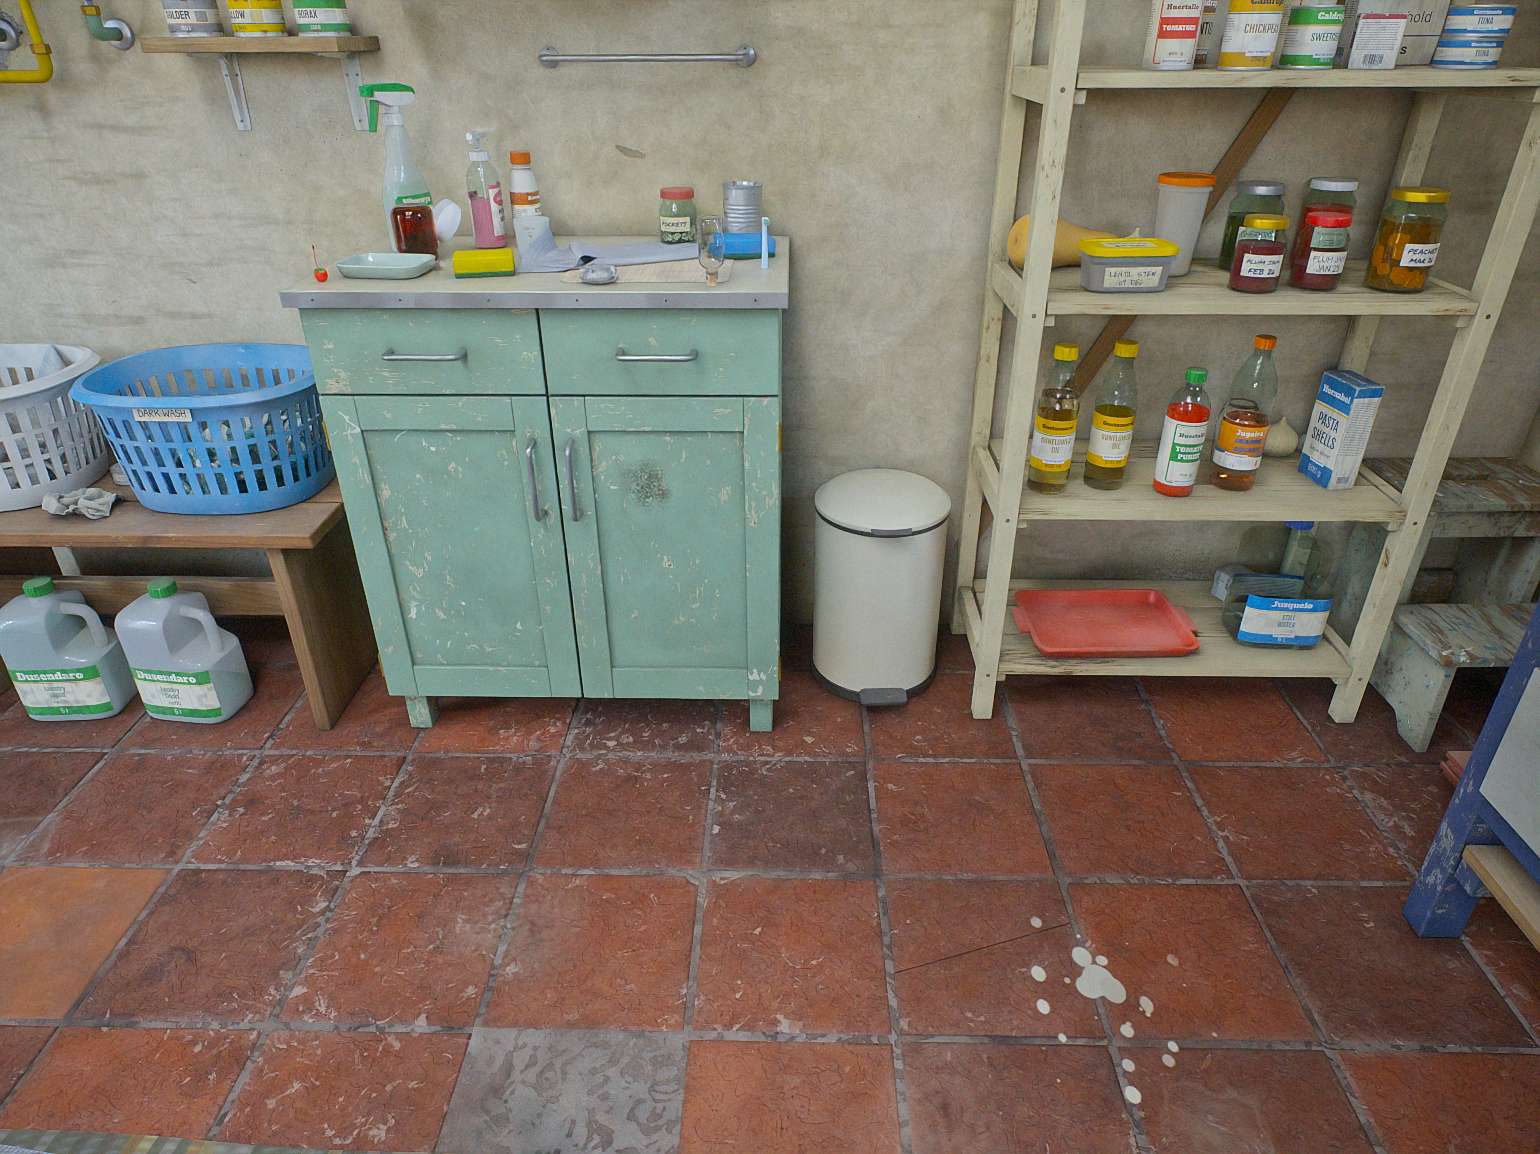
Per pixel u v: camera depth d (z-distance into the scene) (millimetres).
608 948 1489
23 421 1745
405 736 1938
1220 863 1635
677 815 1739
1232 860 1643
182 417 1670
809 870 1625
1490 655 1770
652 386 1568
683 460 1638
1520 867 1359
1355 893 1577
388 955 1480
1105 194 1826
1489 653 1776
